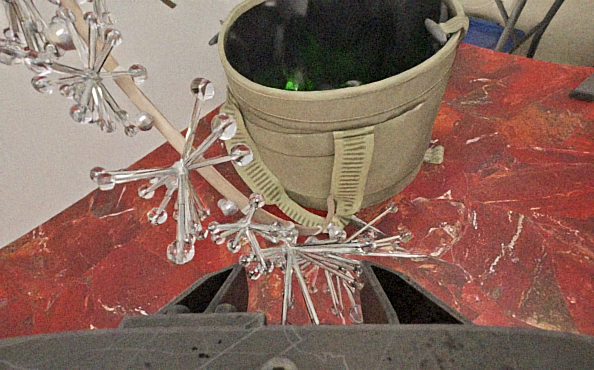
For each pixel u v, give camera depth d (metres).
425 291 0.093
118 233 0.484
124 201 0.519
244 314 0.054
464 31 0.324
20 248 0.493
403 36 0.454
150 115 0.079
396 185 0.436
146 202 0.512
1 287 0.459
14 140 0.438
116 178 0.075
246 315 0.054
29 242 0.498
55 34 0.079
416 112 0.340
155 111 0.082
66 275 0.454
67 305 0.428
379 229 0.427
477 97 0.543
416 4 0.422
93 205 0.524
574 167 0.442
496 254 0.387
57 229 0.505
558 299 0.354
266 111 0.342
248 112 0.372
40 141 0.457
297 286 0.397
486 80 0.563
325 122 0.323
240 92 0.355
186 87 0.564
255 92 0.329
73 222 0.509
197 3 0.506
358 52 0.522
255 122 0.375
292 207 0.442
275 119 0.342
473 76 0.574
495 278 0.372
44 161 0.472
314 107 0.310
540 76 0.549
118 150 0.538
